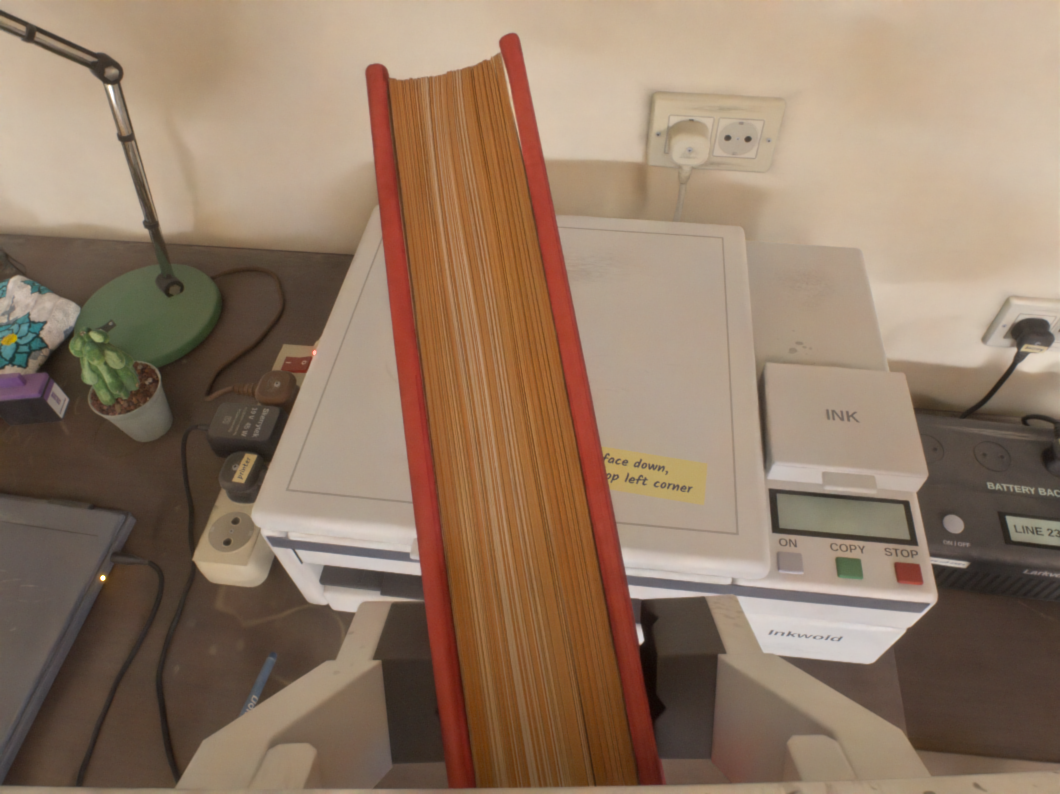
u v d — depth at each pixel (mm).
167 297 786
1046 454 784
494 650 101
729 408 516
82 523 618
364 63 688
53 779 516
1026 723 710
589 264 610
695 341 555
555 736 96
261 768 79
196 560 580
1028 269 779
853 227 766
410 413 111
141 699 551
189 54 700
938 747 704
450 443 112
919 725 712
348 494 479
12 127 792
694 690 101
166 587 607
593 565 103
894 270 804
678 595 483
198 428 640
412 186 129
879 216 752
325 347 559
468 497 109
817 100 663
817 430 500
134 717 543
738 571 447
